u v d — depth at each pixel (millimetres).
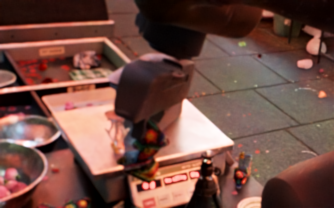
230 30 734
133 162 883
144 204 1225
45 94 1758
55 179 1317
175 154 1264
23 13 2284
